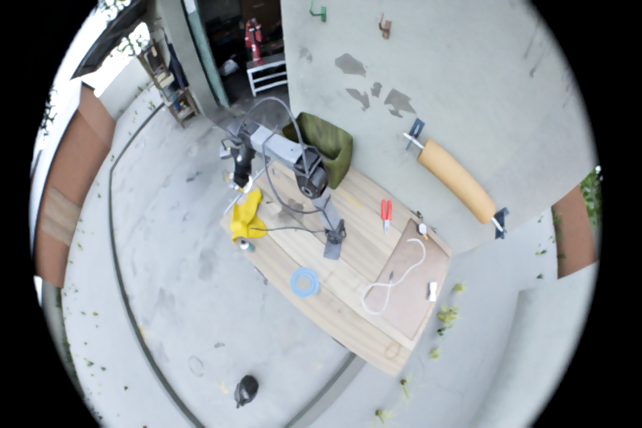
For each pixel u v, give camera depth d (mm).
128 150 2325
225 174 1889
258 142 435
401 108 510
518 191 288
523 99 128
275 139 442
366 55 438
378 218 839
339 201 870
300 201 867
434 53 280
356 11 315
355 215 843
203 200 1757
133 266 1366
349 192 891
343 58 498
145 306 1201
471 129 352
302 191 494
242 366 1135
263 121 2239
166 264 1444
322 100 744
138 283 1294
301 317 1351
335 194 885
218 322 1281
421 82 385
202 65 1763
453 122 393
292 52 600
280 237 797
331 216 610
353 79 553
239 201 864
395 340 615
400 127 577
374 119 638
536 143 148
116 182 1948
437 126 453
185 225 1635
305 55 581
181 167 1961
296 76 713
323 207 544
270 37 3695
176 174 1917
